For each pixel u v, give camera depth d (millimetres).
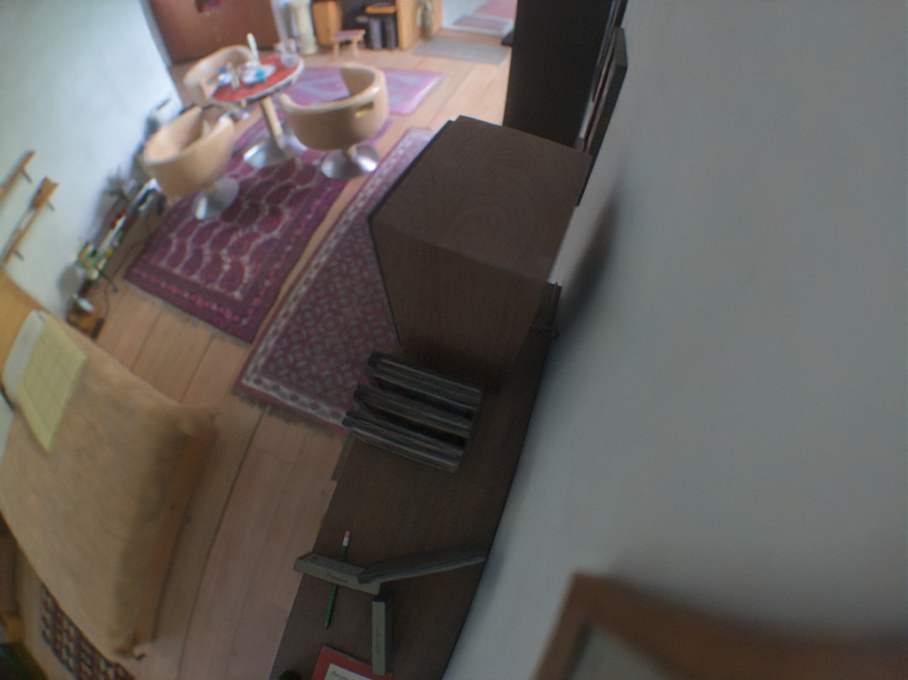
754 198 104
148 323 1991
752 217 105
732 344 106
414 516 482
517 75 1127
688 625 54
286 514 1578
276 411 1797
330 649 383
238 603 1349
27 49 657
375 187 2463
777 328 83
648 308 201
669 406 142
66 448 1126
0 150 862
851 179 52
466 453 522
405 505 488
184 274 2149
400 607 424
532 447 449
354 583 379
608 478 182
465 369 525
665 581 94
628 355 215
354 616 414
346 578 380
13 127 895
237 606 1341
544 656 115
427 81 3151
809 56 60
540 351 592
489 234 309
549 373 507
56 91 1125
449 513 485
